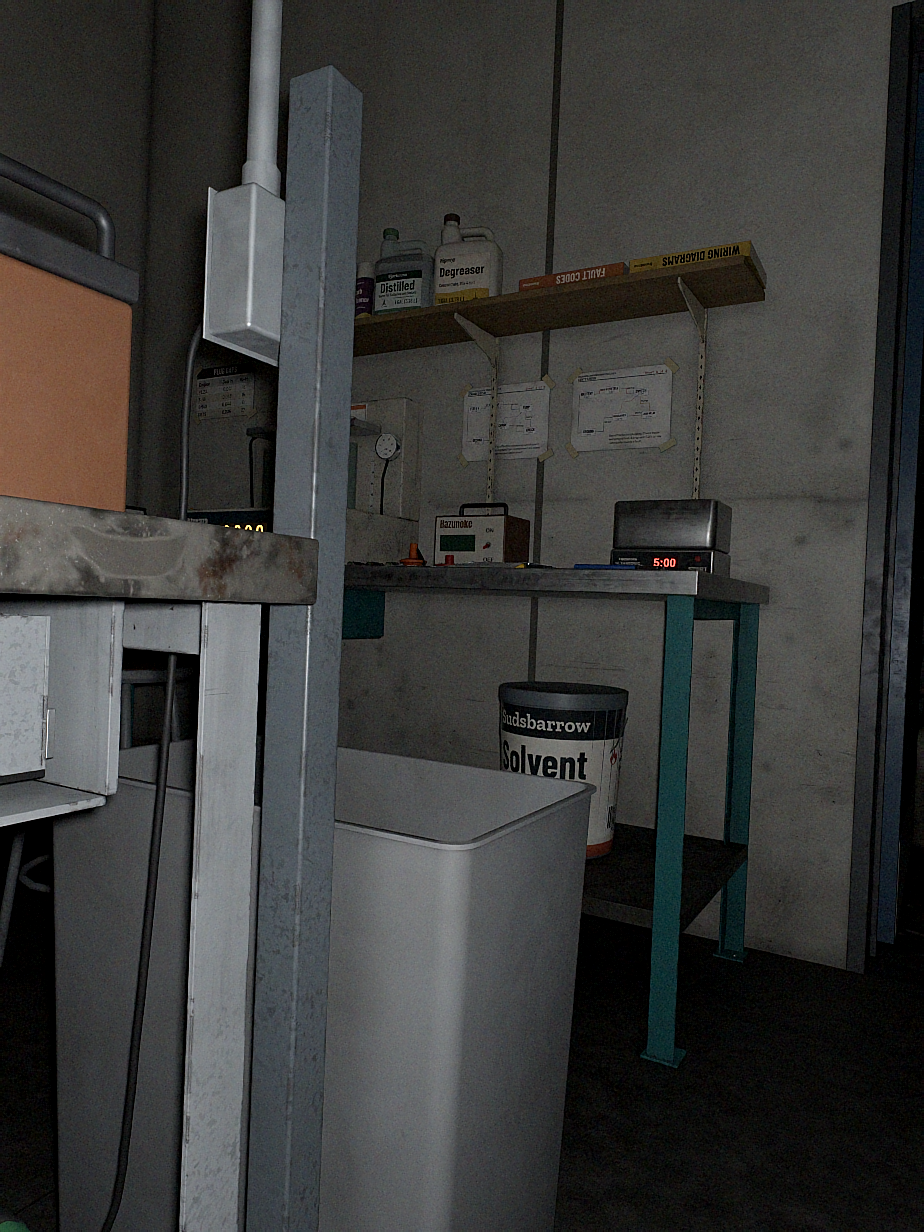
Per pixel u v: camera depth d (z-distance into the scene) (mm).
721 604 1899
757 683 2103
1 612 617
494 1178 723
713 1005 1786
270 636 624
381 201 2684
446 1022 644
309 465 607
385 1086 668
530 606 2413
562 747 1840
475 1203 695
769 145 2100
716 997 1824
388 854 661
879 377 1967
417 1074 652
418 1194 654
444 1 2574
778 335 2086
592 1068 1519
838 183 2021
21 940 1969
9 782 586
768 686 2090
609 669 2295
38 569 403
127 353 574
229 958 575
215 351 3040
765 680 2094
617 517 1977
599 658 2309
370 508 2420
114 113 3089
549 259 2392
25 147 2805
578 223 2351
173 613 623
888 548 2062
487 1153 707
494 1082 709
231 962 577
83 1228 861
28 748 552
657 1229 1127
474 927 656
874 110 1984
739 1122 1375
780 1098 1448
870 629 1972
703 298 2078
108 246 569
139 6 3161
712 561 1868
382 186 2682
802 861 2048
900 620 2134
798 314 2063
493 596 2473
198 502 3076
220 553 503
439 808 959
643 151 2260
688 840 2072
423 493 2596
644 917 1576
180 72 3142
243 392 2968
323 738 625
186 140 3123
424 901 646
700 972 1949
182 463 697
